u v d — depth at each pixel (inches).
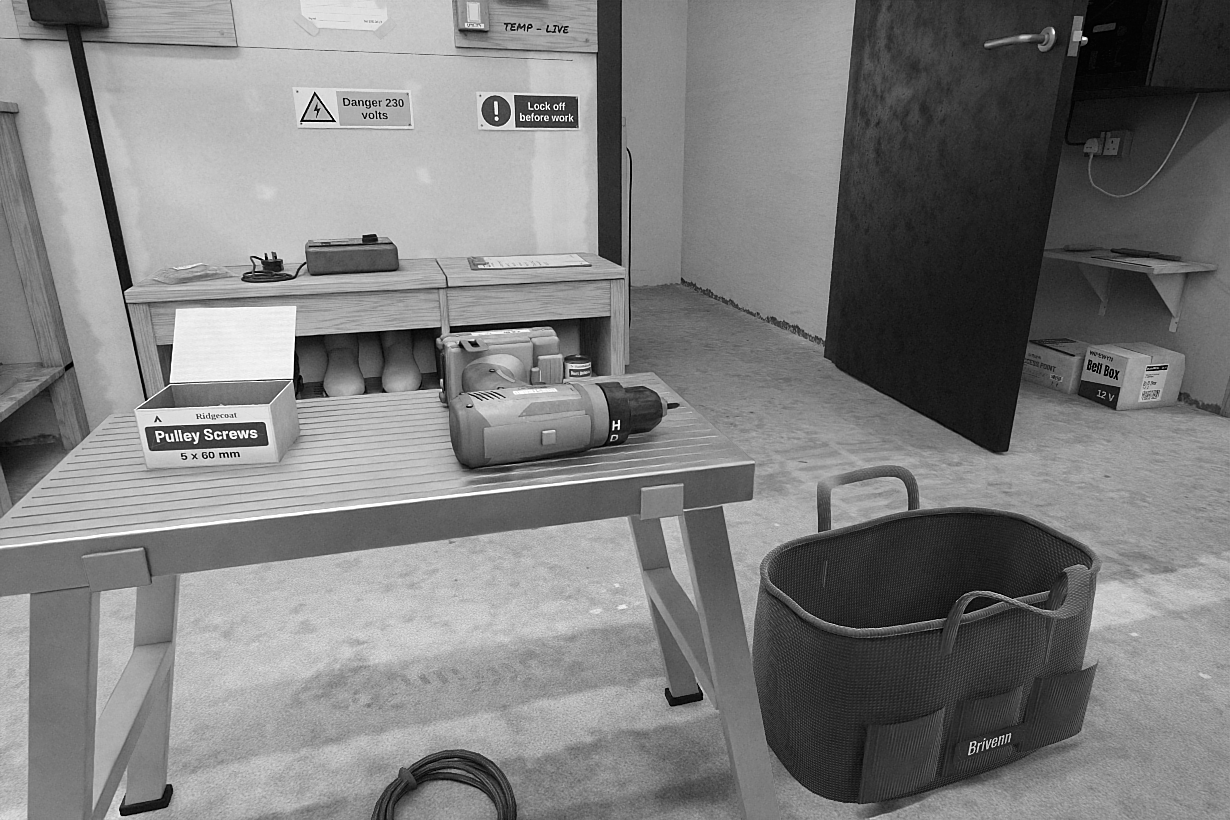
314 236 83.64
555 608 52.85
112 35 72.21
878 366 99.09
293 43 77.49
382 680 45.68
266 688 44.97
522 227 90.30
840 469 75.81
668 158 167.19
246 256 82.18
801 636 35.52
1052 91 68.44
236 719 42.54
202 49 75.30
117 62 73.53
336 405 32.70
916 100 87.32
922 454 79.59
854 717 34.91
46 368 76.55
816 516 66.15
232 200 80.13
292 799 37.35
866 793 35.54
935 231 85.81
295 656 47.79
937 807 37.04
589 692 44.74
